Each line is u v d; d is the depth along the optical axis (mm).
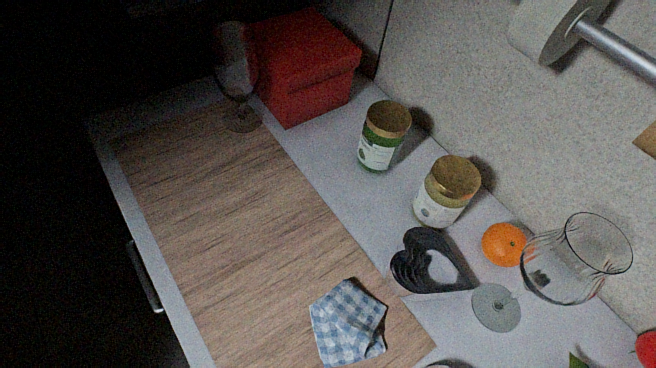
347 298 498
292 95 639
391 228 600
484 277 566
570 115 487
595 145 477
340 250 567
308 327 497
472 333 515
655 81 309
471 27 554
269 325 494
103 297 1369
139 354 1272
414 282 527
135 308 1358
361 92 783
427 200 553
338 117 733
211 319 491
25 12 2309
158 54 1013
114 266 1440
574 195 532
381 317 502
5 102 1866
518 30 350
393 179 658
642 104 413
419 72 685
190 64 1095
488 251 561
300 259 552
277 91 650
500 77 550
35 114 1839
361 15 750
